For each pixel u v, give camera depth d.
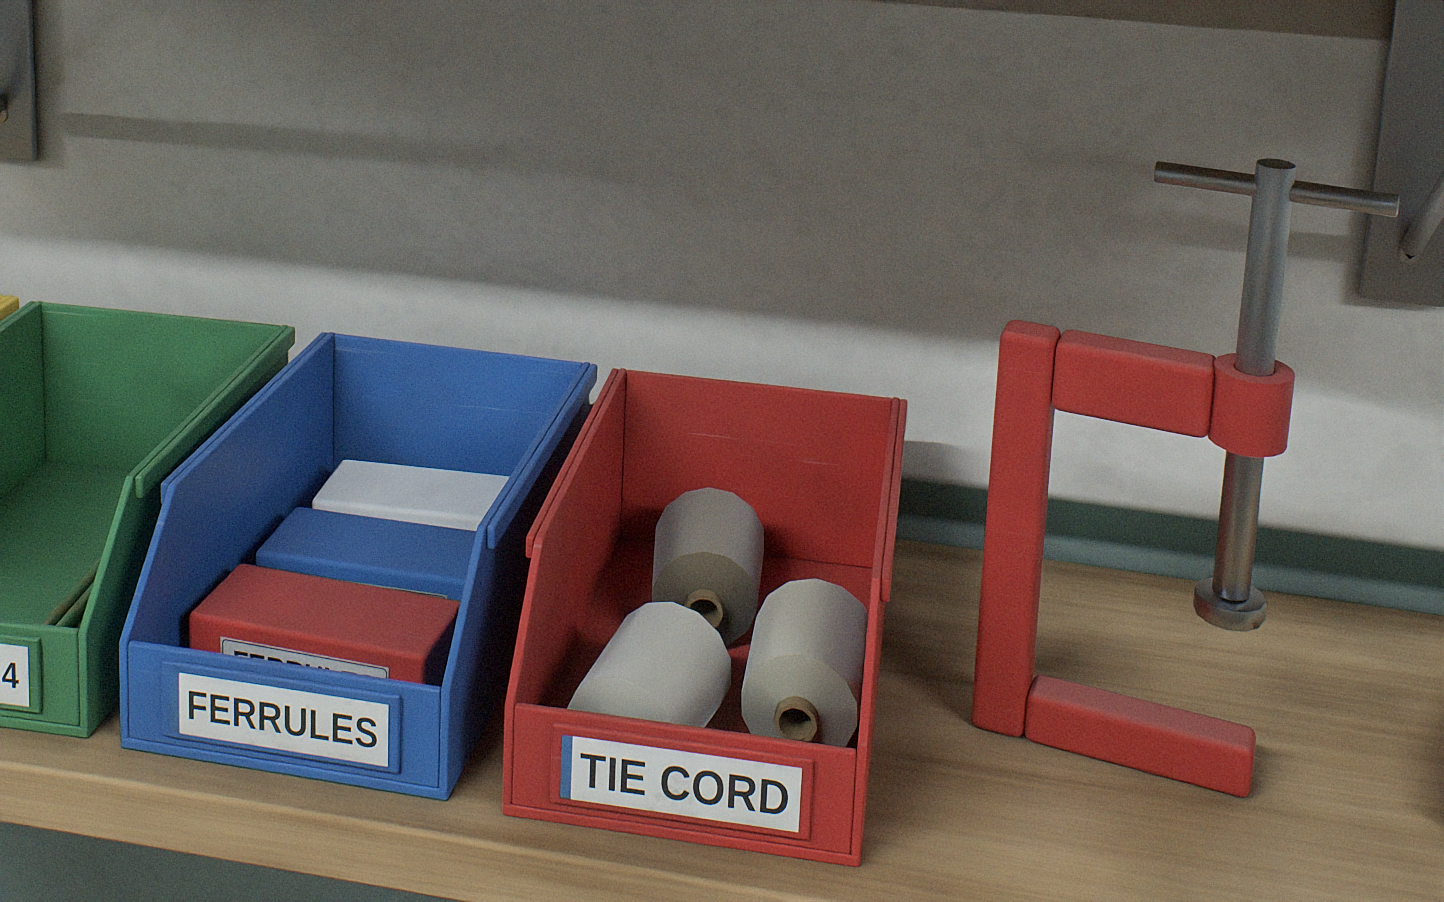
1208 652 0.655
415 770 0.556
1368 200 0.530
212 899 0.835
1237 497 0.557
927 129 0.696
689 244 0.726
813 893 0.522
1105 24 0.674
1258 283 0.543
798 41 0.700
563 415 0.656
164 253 0.776
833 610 0.594
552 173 0.732
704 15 0.706
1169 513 0.706
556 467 0.661
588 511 0.640
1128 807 0.566
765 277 0.722
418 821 0.547
